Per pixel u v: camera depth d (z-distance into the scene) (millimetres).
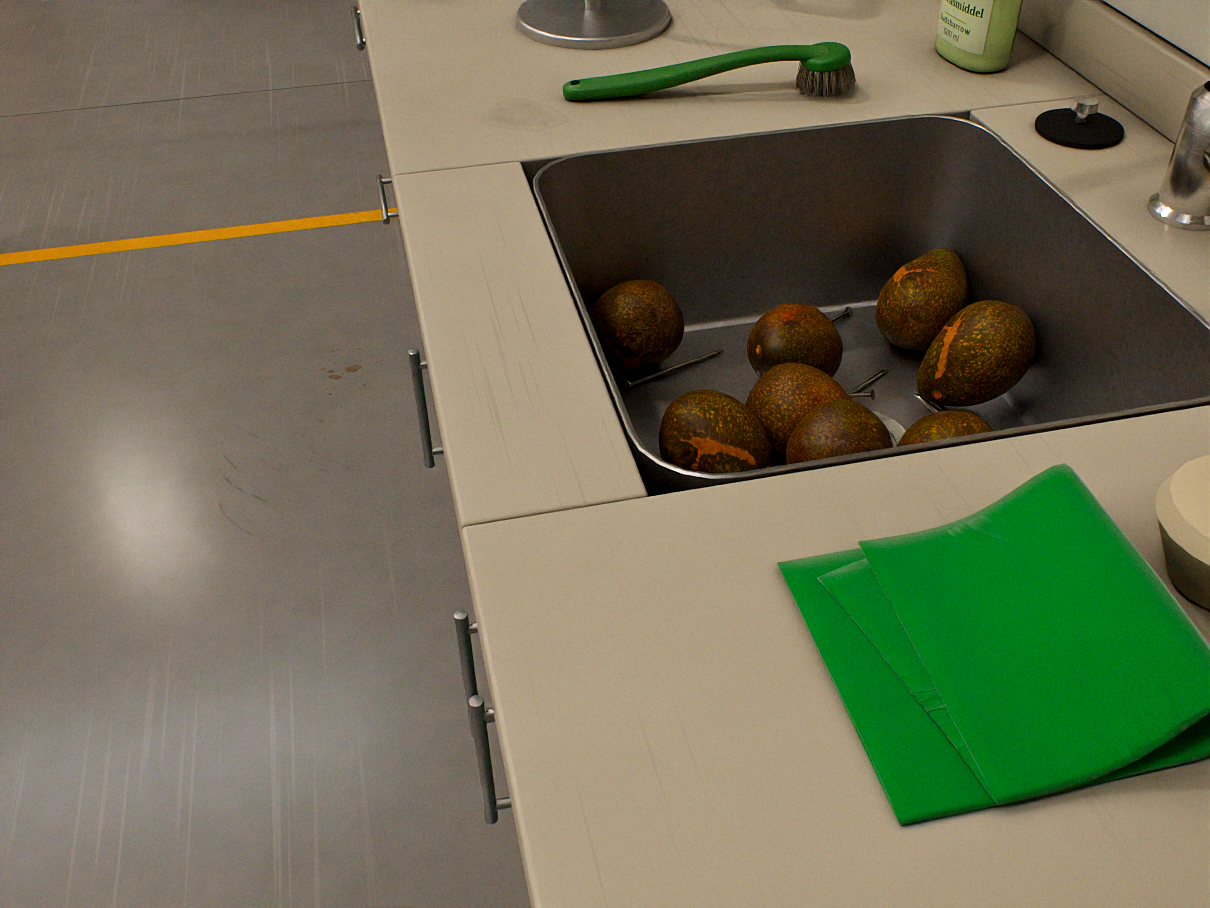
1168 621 490
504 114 978
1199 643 482
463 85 1025
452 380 692
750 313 1039
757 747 491
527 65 1057
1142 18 943
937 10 1151
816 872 447
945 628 529
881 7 1159
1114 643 494
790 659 527
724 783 478
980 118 961
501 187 878
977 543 563
